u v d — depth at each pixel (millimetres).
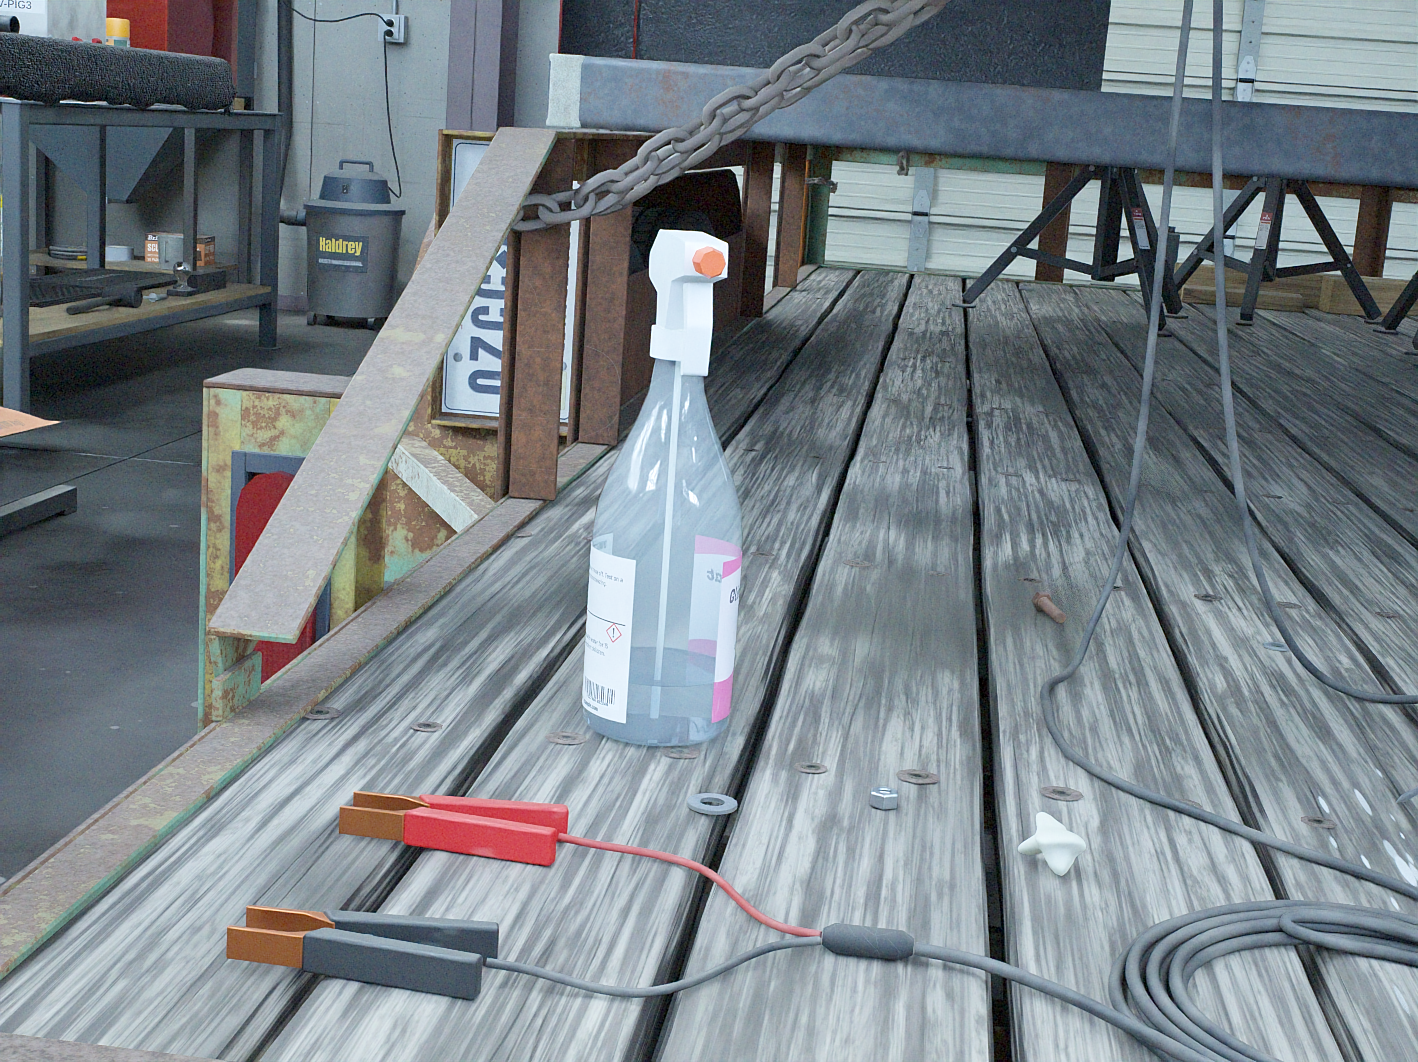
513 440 1781
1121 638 1458
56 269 8085
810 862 964
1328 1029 822
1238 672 1383
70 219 8036
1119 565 1362
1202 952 871
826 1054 764
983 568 1703
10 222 4797
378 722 1134
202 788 989
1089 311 4598
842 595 1531
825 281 4838
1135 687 1326
